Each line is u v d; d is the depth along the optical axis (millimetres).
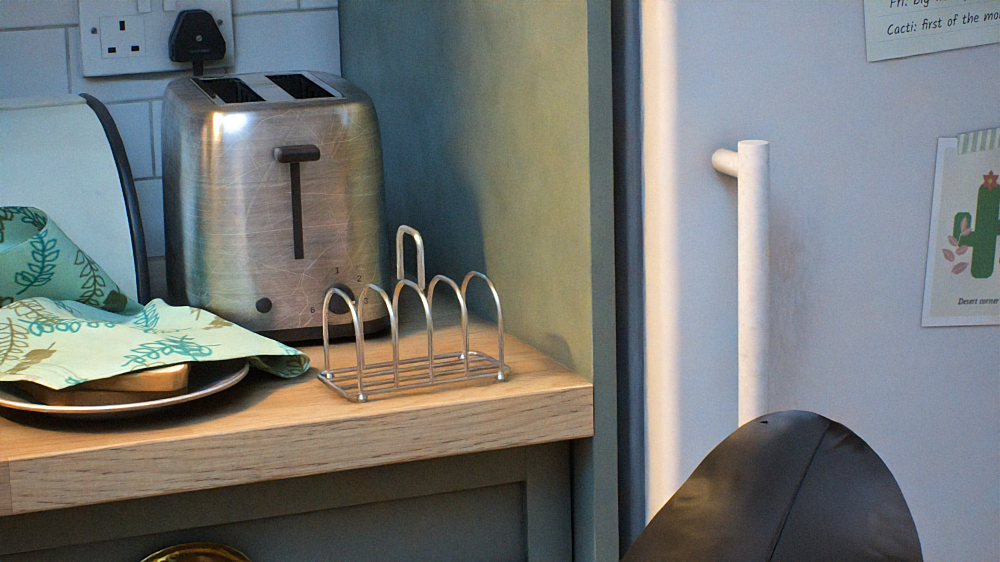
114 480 1492
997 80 1648
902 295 1655
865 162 1620
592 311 1602
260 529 1589
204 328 1690
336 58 2129
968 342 1685
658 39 1550
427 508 1635
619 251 1653
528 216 1701
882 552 1189
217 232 1709
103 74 2040
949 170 1647
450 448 1579
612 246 1598
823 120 1600
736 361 1613
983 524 1725
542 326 1697
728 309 1602
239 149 1697
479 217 1806
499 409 1587
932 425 1688
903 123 1625
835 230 1622
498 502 1655
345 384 1627
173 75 2074
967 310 1678
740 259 1540
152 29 2048
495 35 1728
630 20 1599
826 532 1202
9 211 1765
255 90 1803
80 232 1821
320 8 2114
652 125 1573
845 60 1597
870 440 1670
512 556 1669
